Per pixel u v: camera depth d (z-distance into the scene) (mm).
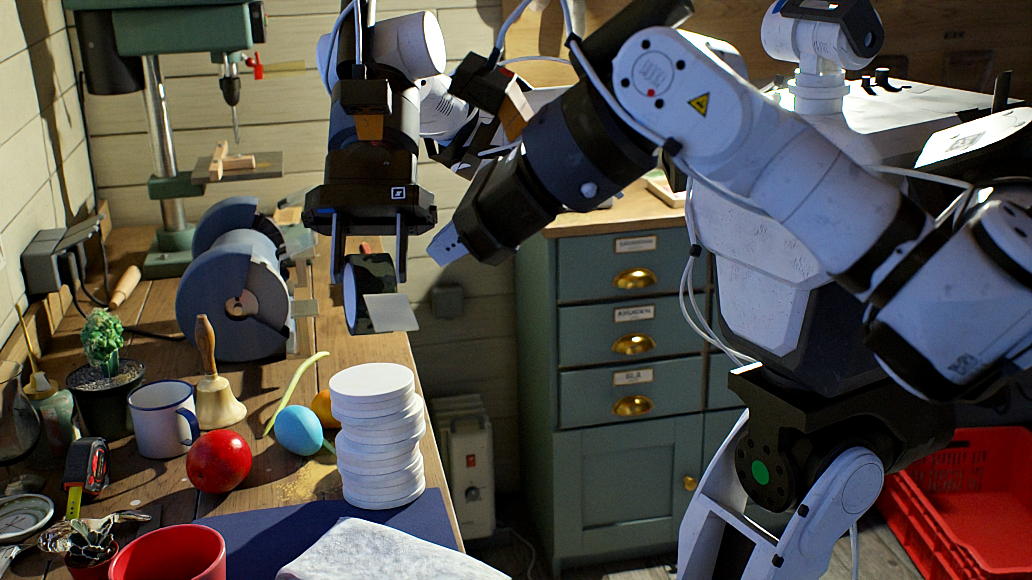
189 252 2035
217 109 2290
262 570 1109
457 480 2443
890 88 1159
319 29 2274
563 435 2313
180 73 2246
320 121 2348
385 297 856
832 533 1157
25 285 1690
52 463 1327
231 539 1167
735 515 1236
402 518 1196
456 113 1174
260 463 1330
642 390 2314
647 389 2316
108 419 1380
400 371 1221
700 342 2302
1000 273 640
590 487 2388
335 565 1054
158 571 1023
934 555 2369
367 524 1112
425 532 1169
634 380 2296
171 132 1987
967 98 1099
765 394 1160
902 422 1202
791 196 679
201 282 1480
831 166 672
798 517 1132
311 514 1204
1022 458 2673
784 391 1154
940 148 917
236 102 1990
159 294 1920
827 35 998
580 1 2319
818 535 1144
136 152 2286
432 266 2530
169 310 1842
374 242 2178
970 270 639
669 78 684
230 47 1914
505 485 2802
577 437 2323
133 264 2087
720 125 671
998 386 706
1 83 1670
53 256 1689
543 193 777
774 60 2505
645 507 2442
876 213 655
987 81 2551
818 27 1009
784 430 1151
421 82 1098
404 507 1217
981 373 682
